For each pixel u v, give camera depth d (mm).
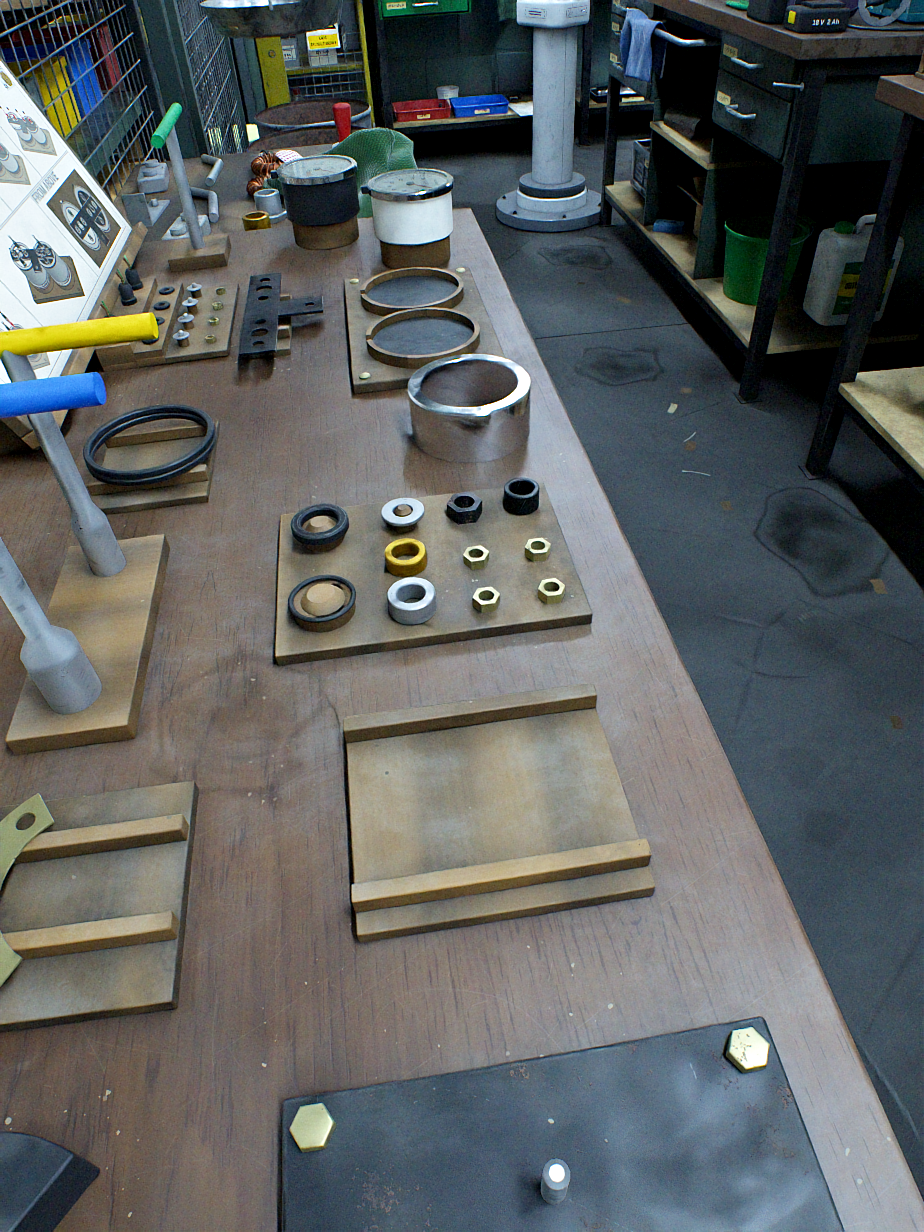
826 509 1868
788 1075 270
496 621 425
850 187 2326
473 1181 243
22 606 346
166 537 503
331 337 697
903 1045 1040
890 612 1619
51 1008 289
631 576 457
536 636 427
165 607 456
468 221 898
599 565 465
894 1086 1005
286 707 399
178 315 734
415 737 373
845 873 1221
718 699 1479
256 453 568
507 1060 279
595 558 470
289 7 1329
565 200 3256
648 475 1997
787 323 2225
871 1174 247
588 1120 253
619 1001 291
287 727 390
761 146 1889
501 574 451
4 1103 273
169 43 1421
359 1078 276
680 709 387
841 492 1915
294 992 299
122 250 805
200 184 1268
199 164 1358
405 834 336
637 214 2919
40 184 707
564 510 504
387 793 351
